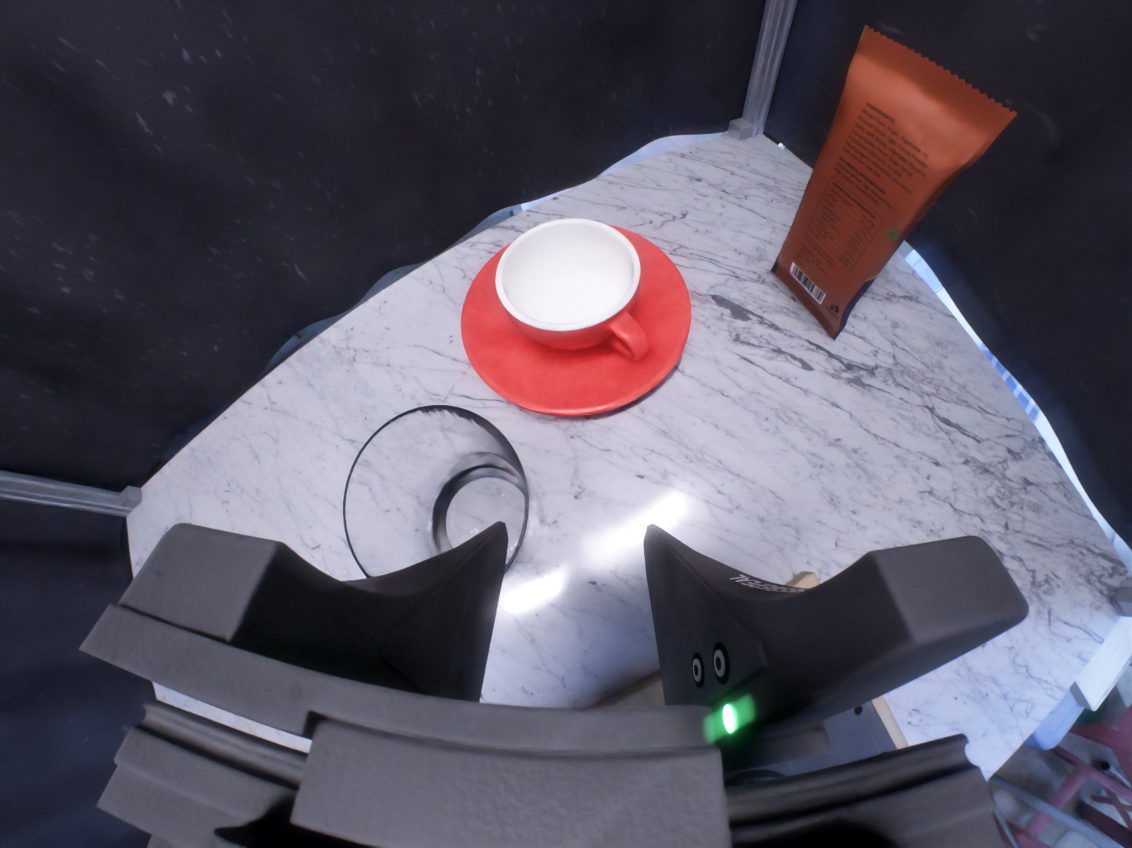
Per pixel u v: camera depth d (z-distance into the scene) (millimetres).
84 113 107
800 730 57
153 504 304
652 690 202
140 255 181
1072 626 172
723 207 320
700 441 261
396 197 265
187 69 122
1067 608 177
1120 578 173
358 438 292
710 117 335
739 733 56
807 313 280
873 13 177
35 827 118
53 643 187
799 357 270
